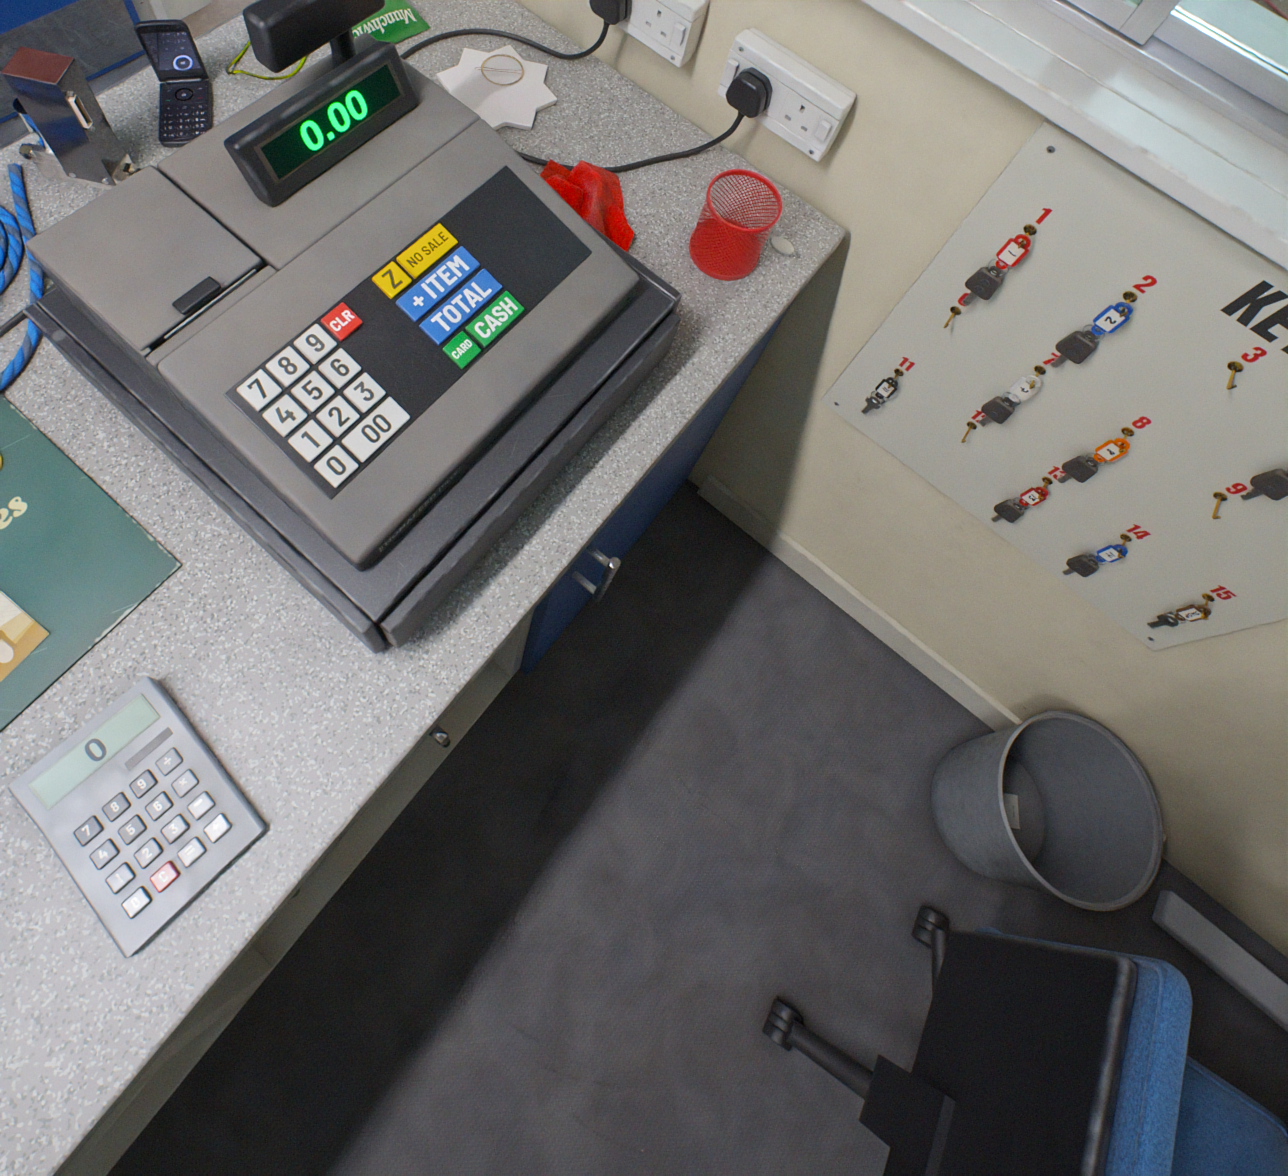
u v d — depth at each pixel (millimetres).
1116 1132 705
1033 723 1493
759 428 1527
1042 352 972
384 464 662
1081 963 814
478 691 1490
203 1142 1237
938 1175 865
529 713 1583
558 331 751
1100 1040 739
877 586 1637
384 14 1065
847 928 1489
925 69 853
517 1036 1348
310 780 672
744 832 1539
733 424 1577
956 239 945
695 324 939
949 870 1559
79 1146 563
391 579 658
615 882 1471
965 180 909
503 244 756
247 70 1019
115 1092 569
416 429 680
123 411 734
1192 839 1511
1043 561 1225
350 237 709
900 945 1489
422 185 747
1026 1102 791
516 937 1411
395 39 1075
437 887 1428
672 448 1058
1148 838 1380
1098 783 1499
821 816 1572
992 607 1426
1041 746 1584
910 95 884
